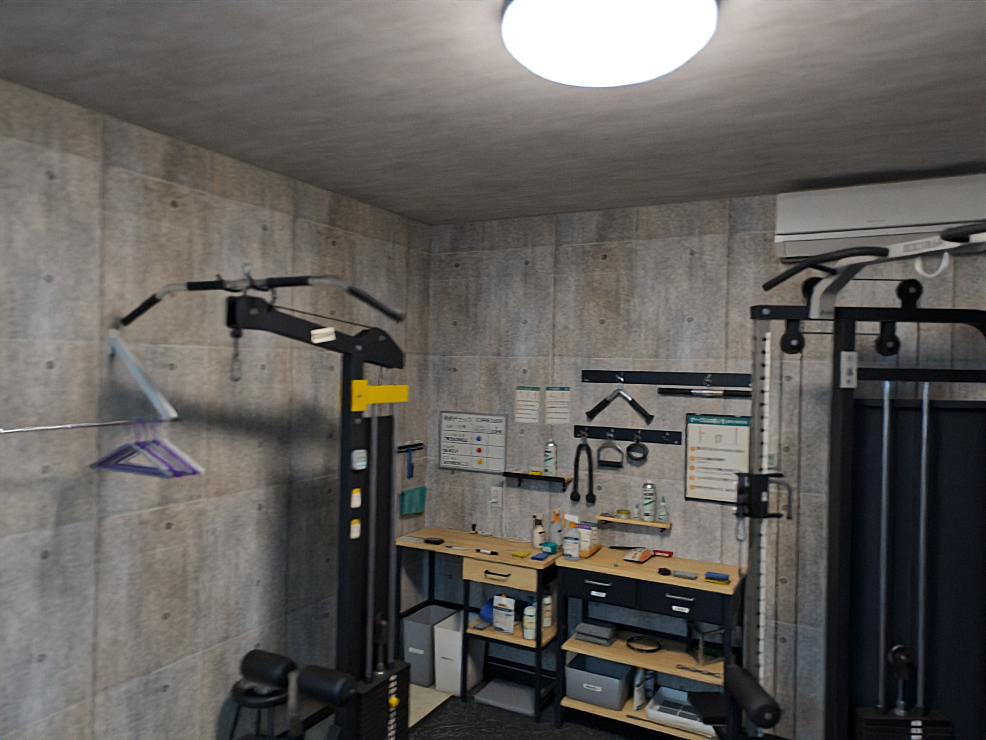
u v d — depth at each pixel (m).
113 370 2.609
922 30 1.833
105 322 2.578
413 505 4.236
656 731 3.614
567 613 4.007
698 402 3.664
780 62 2.025
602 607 3.909
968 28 1.822
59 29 1.927
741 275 3.565
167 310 2.800
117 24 1.887
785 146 2.772
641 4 1.551
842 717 2.737
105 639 2.612
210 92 2.338
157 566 2.790
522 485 4.140
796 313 2.716
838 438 2.738
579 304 3.973
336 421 3.695
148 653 2.768
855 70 2.073
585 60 1.780
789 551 3.461
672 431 3.724
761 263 3.521
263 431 3.253
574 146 2.813
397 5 1.744
